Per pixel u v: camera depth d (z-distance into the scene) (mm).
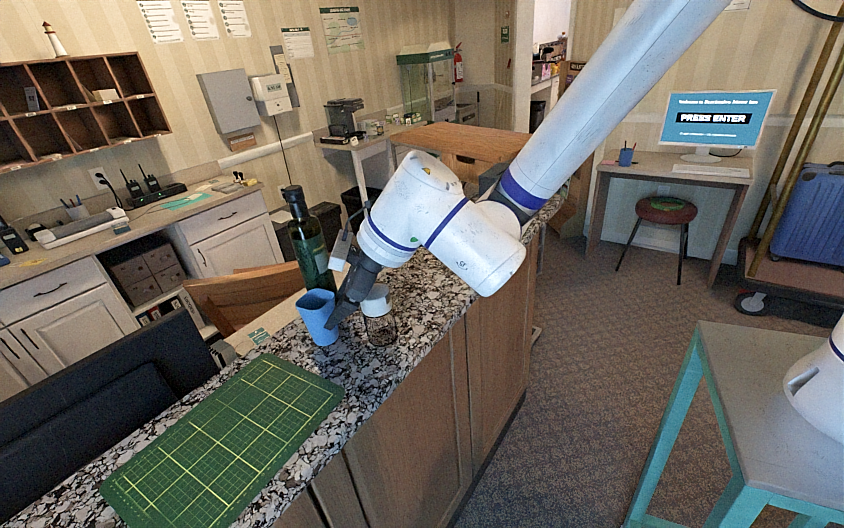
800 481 521
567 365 2008
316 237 713
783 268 2119
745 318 2174
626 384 1868
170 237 2160
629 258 2824
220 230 2217
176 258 2151
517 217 601
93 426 625
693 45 2219
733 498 566
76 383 610
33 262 1638
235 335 1293
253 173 2786
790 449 558
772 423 595
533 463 1578
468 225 533
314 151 3175
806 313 2160
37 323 1658
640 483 1112
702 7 398
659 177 2618
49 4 1776
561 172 555
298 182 3120
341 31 3107
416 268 957
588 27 2683
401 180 539
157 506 500
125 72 2053
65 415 594
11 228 1704
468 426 1243
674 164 2300
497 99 4695
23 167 1669
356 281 623
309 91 3002
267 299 1858
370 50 3405
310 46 2913
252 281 1724
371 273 635
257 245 2436
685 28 412
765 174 2305
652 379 1878
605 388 1860
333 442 561
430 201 535
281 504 501
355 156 2955
